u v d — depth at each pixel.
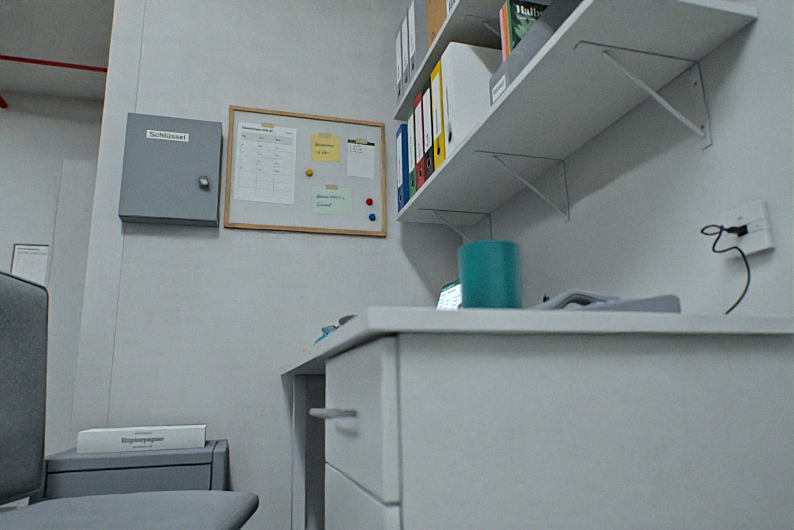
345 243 2.000
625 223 1.227
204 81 1.990
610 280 1.269
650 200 1.154
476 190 1.684
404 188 1.901
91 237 1.769
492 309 0.672
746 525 0.692
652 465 0.674
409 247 2.066
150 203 1.770
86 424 1.649
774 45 0.894
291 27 2.136
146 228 1.822
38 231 3.548
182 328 1.783
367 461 0.660
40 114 3.711
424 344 0.628
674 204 1.089
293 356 1.860
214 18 2.055
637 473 0.666
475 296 0.684
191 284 1.821
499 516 0.608
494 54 1.538
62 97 3.775
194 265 1.838
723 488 0.695
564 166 1.469
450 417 0.617
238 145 1.960
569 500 0.634
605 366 0.687
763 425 0.733
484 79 1.510
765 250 0.891
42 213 3.579
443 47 1.633
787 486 0.722
